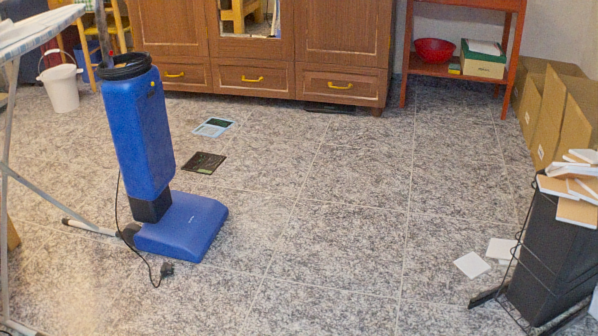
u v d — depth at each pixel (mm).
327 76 2367
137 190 1497
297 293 1433
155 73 1403
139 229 1578
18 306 1346
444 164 2060
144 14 2425
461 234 1645
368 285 1453
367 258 1561
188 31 2418
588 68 2329
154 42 2516
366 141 2255
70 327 1291
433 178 1966
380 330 1295
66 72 2725
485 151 2152
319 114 2522
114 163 2133
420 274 1483
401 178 1973
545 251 1094
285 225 1725
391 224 1712
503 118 2438
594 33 2230
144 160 1426
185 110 2615
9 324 1249
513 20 2465
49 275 1484
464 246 1588
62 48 2887
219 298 1418
